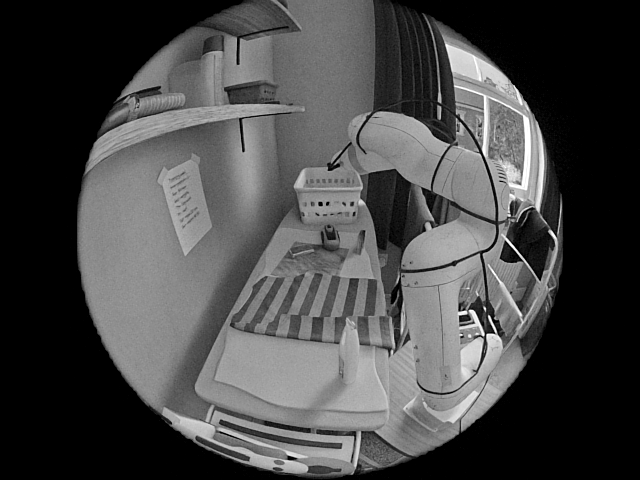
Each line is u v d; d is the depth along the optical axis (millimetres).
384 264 1435
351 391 351
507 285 1313
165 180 430
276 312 526
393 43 682
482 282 1336
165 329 423
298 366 402
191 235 545
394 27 626
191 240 545
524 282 1402
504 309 813
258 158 960
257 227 1000
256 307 539
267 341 455
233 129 715
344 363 325
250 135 855
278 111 505
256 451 209
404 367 527
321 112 1081
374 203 1092
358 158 438
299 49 917
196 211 562
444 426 310
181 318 489
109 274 274
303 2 731
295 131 1145
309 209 878
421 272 235
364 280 613
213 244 656
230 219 757
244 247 875
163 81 336
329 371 391
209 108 242
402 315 813
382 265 1439
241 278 851
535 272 623
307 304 547
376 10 622
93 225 232
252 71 771
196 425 203
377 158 408
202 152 561
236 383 360
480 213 243
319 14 786
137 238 357
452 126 836
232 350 427
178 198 484
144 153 351
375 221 1123
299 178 942
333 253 734
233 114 304
